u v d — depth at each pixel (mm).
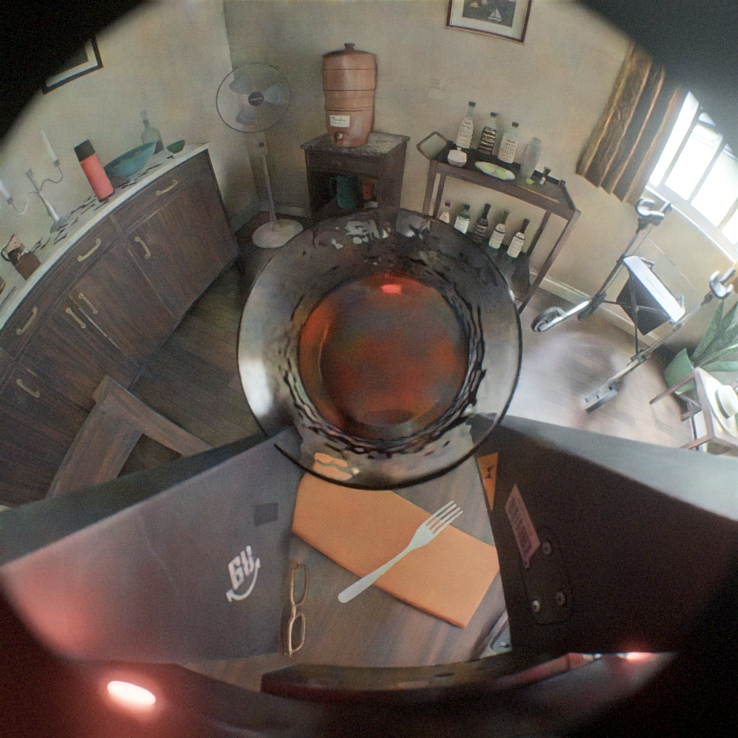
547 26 440
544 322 1388
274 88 972
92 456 228
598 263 1306
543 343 1426
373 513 334
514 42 579
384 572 290
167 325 1187
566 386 1286
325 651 237
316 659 230
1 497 405
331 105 884
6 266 508
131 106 696
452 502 324
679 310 792
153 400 1200
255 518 55
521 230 1428
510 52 636
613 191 903
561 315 1340
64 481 190
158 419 314
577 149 877
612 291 1384
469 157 1109
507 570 53
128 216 754
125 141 795
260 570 52
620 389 1277
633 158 697
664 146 539
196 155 898
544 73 650
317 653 235
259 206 2038
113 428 254
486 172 993
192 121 1076
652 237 961
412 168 1400
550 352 1395
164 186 840
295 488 84
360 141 1060
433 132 1076
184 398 1215
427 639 246
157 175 771
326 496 344
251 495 56
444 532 321
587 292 1505
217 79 1011
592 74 527
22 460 522
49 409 646
